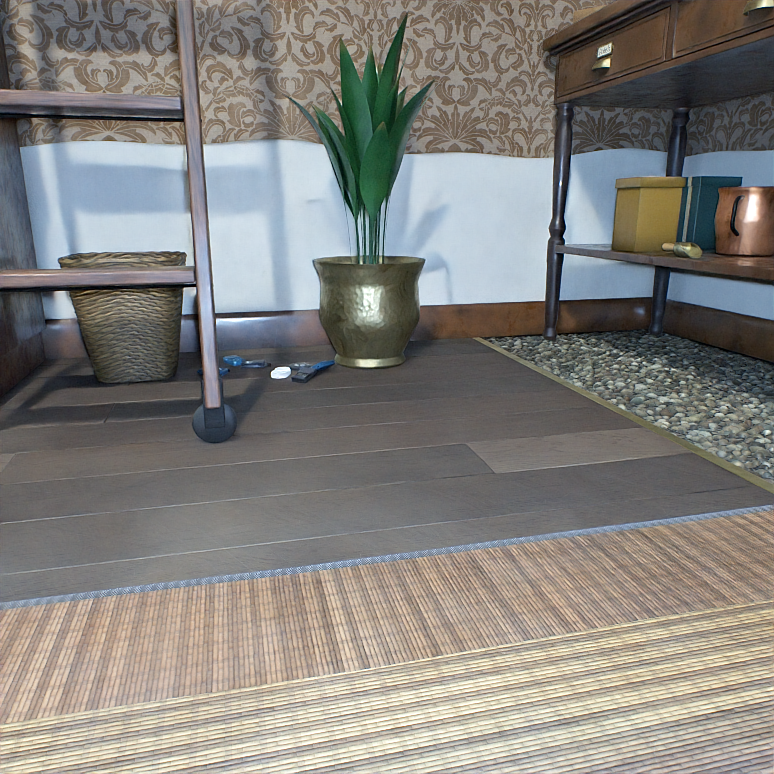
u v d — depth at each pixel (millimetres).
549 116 1772
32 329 1485
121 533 750
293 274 1726
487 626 574
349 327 1464
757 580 645
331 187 1690
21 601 612
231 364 1555
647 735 455
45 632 567
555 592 625
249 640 556
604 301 1962
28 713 476
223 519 784
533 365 1552
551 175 1824
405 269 1441
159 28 1498
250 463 956
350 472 923
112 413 1191
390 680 508
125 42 1491
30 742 450
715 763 432
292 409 1213
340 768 428
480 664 526
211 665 525
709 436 1074
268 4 1539
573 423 1132
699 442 1063
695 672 517
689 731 458
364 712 476
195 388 1357
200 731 459
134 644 551
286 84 1595
